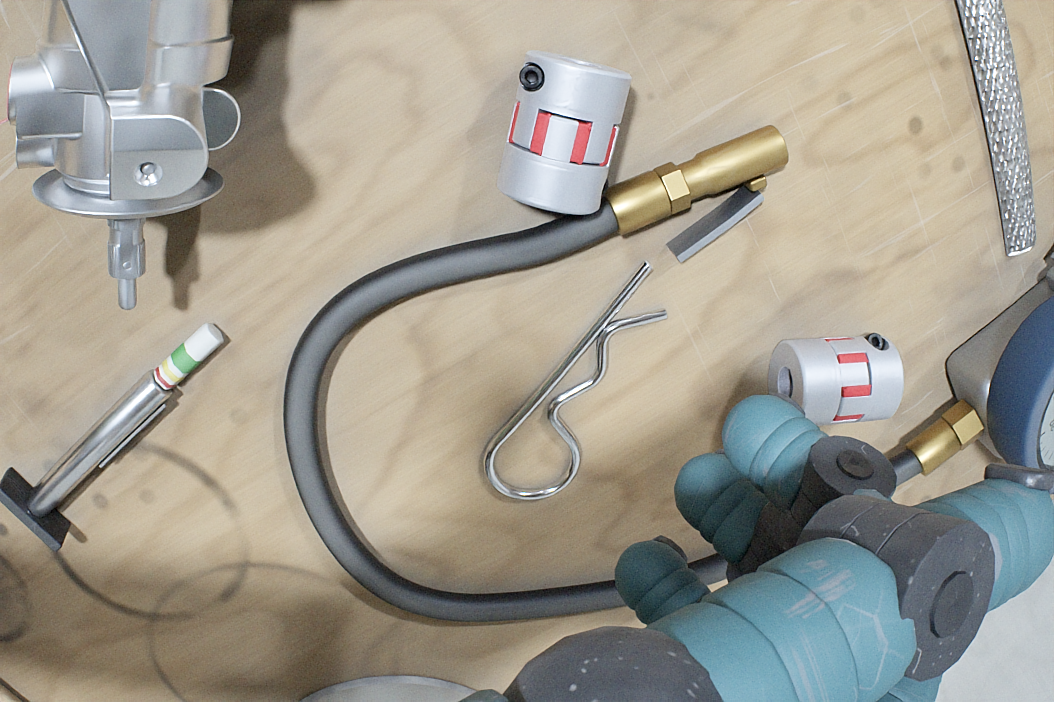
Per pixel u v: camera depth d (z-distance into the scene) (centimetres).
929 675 7.4
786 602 7.1
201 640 31.4
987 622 33.6
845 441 12.4
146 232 24.8
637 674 6.3
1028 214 28.7
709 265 28.0
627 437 30.2
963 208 28.6
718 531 14.2
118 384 26.6
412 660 33.2
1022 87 27.0
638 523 31.9
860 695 7.0
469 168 25.6
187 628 31.0
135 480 28.1
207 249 25.3
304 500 28.2
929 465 29.9
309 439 27.3
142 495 28.4
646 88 25.3
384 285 25.5
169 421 27.4
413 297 27.0
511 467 30.0
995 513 8.2
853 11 25.1
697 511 14.5
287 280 26.1
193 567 29.9
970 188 28.3
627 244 27.3
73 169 19.2
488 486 30.2
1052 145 28.1
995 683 30.7
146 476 28.1
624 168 26.3
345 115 24.4
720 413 30.4
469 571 31.6
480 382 28.5
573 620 33.5
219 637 31.4
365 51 23.7
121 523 28.7
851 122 26.7
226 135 21.3
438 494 30.0
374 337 27.3
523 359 28.4
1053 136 28.0
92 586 29.7
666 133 26.0
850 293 29.3
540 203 23.3
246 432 28.0
